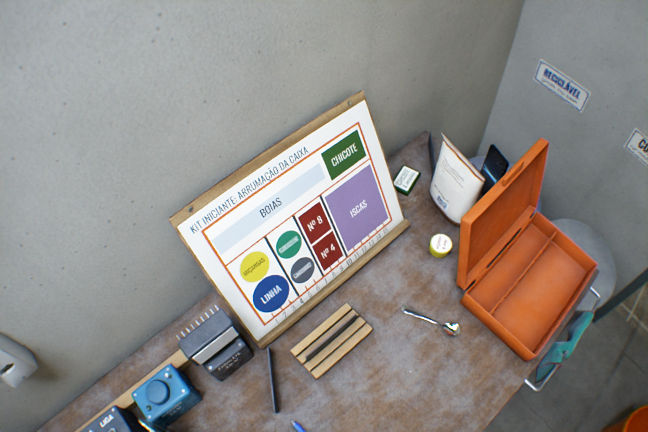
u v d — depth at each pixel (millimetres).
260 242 757
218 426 736
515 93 1359
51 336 606
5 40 294
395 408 759
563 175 1397
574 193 1399
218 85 572
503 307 861
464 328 844
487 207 703
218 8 480
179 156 606
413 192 1029
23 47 317
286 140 728
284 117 725
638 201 1165
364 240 913
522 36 1183
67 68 379
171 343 826
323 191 809
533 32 1140
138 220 622
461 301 864
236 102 620
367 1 663
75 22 350
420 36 847
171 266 759
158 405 677
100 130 469
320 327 828
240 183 699
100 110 451
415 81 962
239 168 695
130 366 793
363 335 819
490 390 769
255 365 806
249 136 693
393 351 822
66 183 474
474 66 1139
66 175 467
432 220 986
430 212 998
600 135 1164
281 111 709
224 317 691
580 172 1322
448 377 789
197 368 799
